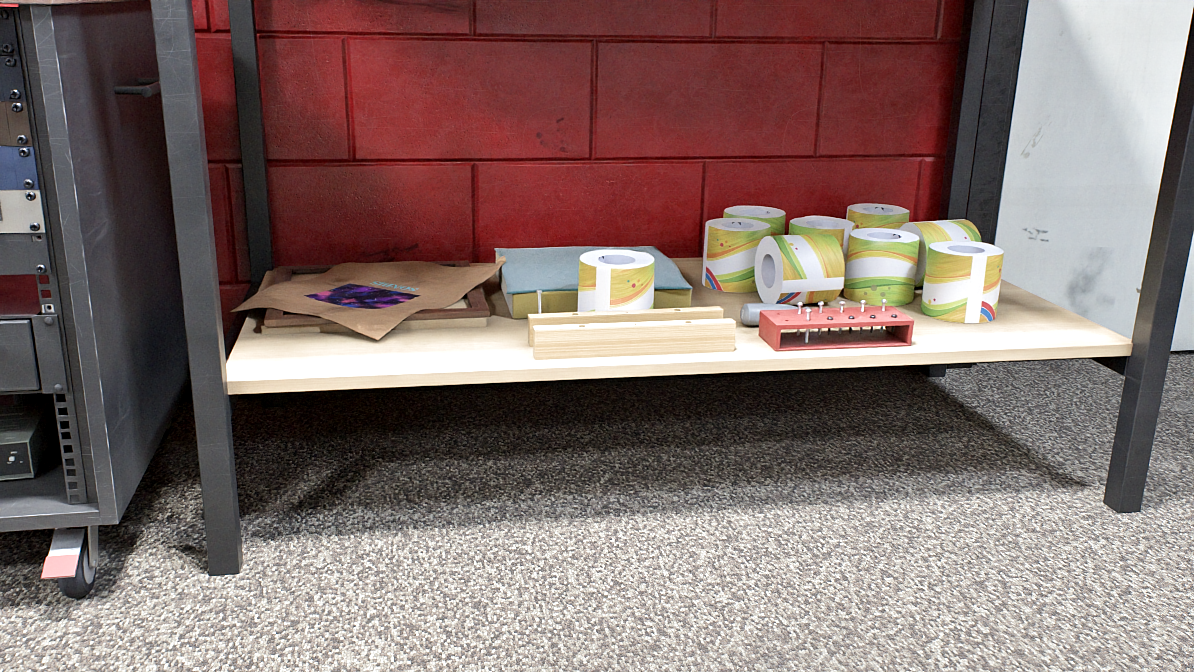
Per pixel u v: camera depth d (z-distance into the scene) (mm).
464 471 1620
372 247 1856
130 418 1294
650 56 1839
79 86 1141
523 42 1797
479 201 1864
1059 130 2009
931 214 2016
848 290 1670
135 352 1329
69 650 1175
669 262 1707
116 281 1254
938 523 1487
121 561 1355
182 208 1187
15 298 1220
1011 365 2131
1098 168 2045
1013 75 1961
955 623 1252
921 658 1184
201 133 1179
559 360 1373
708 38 1847
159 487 1554
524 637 1208
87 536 1274
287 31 1730
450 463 1646
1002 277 2081
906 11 1892
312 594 1287
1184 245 1414
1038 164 2022
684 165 1907
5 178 1111
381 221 1846
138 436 1329
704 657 1178
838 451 1714
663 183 1910
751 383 2007
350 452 1679
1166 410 1913
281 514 1480
